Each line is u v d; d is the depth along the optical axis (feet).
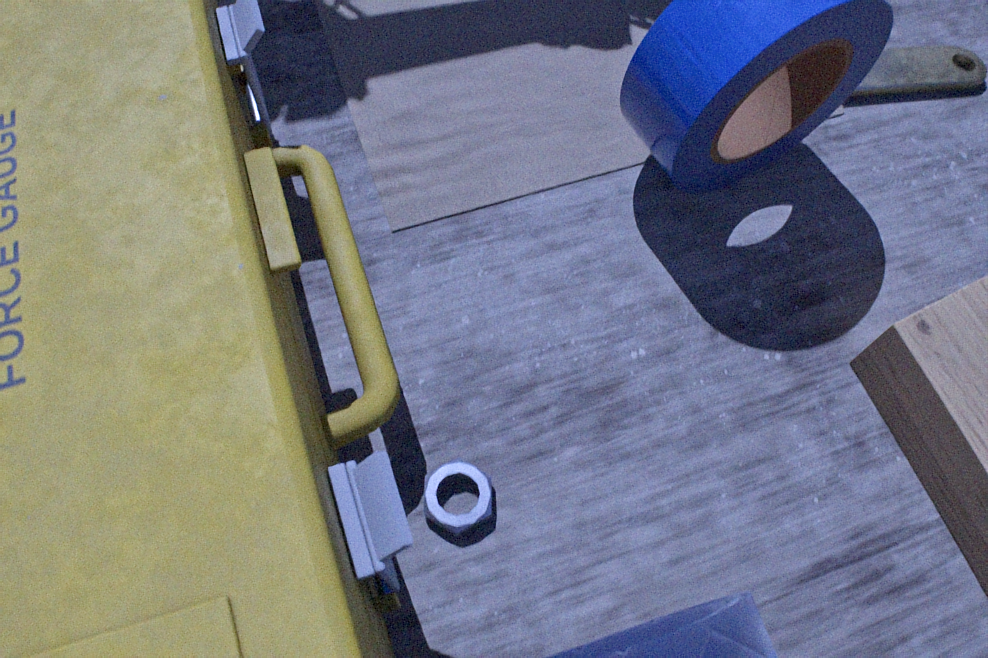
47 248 0.774
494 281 1.230
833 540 1.057
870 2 0.982
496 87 1.420
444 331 1.186
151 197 0.808
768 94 1.274
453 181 1.314
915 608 1.015
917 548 1.054
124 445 0.681
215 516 0.655
